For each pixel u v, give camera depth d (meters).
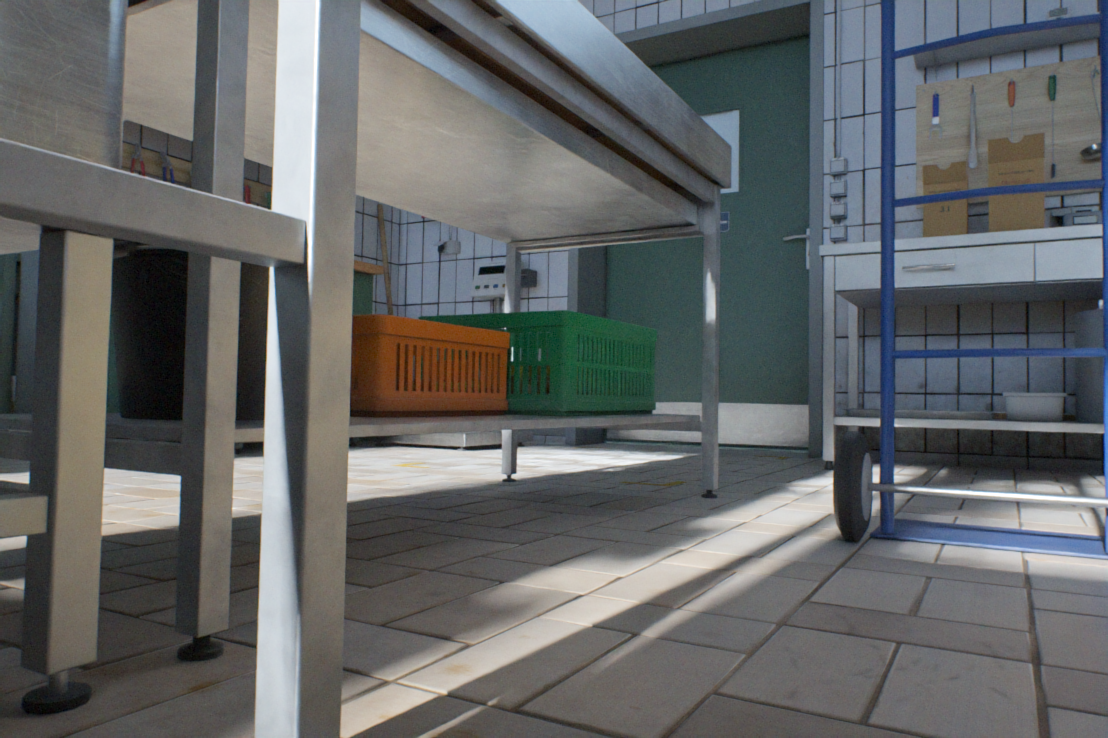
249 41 1.049
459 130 1.385
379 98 1.242
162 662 0.747
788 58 4.111
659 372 4.385
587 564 1.221
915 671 0.759
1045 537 1.506
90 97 0.640
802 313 4.019
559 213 1.996
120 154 0.672
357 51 0.549
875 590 1.085
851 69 3.638
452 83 1.179
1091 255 2.633
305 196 0.517
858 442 1.432
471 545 1.359
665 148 1.800
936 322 3.419
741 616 0.943
